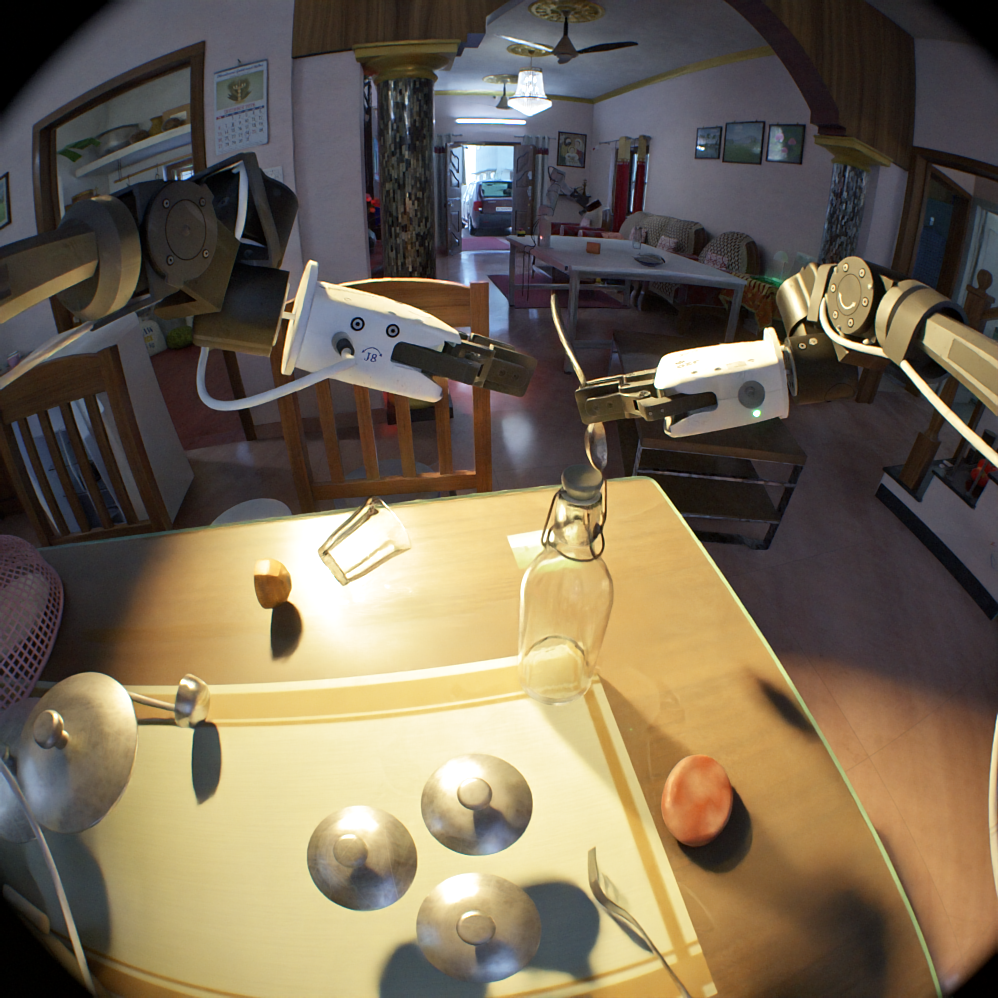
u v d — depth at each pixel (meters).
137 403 1.392
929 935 0.482
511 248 3.983
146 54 0.864
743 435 1.486
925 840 0.719
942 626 1.316
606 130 6.108
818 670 1.232
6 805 0.153
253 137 1.354
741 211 3.820
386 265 1.952
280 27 1.051
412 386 0.273
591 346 2.860
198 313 0.197
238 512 1.098
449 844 0.251
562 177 3.005
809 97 1.735
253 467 2.038
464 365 0.269
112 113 2.310
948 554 1.555
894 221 2.170
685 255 4.175
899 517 1.851
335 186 1.643
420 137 1.579
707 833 0.285
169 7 0.731
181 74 2.400
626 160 5.563
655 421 1.526
